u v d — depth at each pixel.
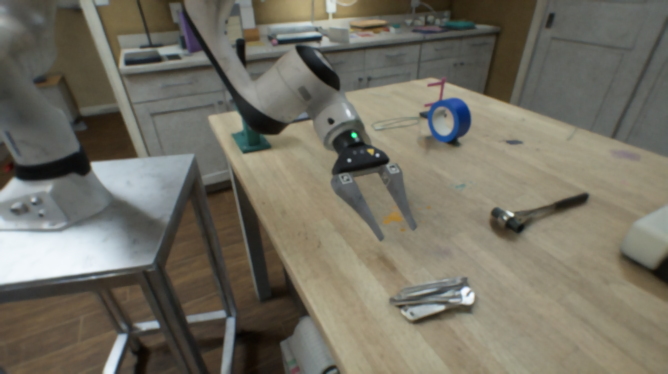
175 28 2.288
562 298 0.499
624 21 2.104
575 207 0.689
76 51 3.439
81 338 1.442
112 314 1.249
